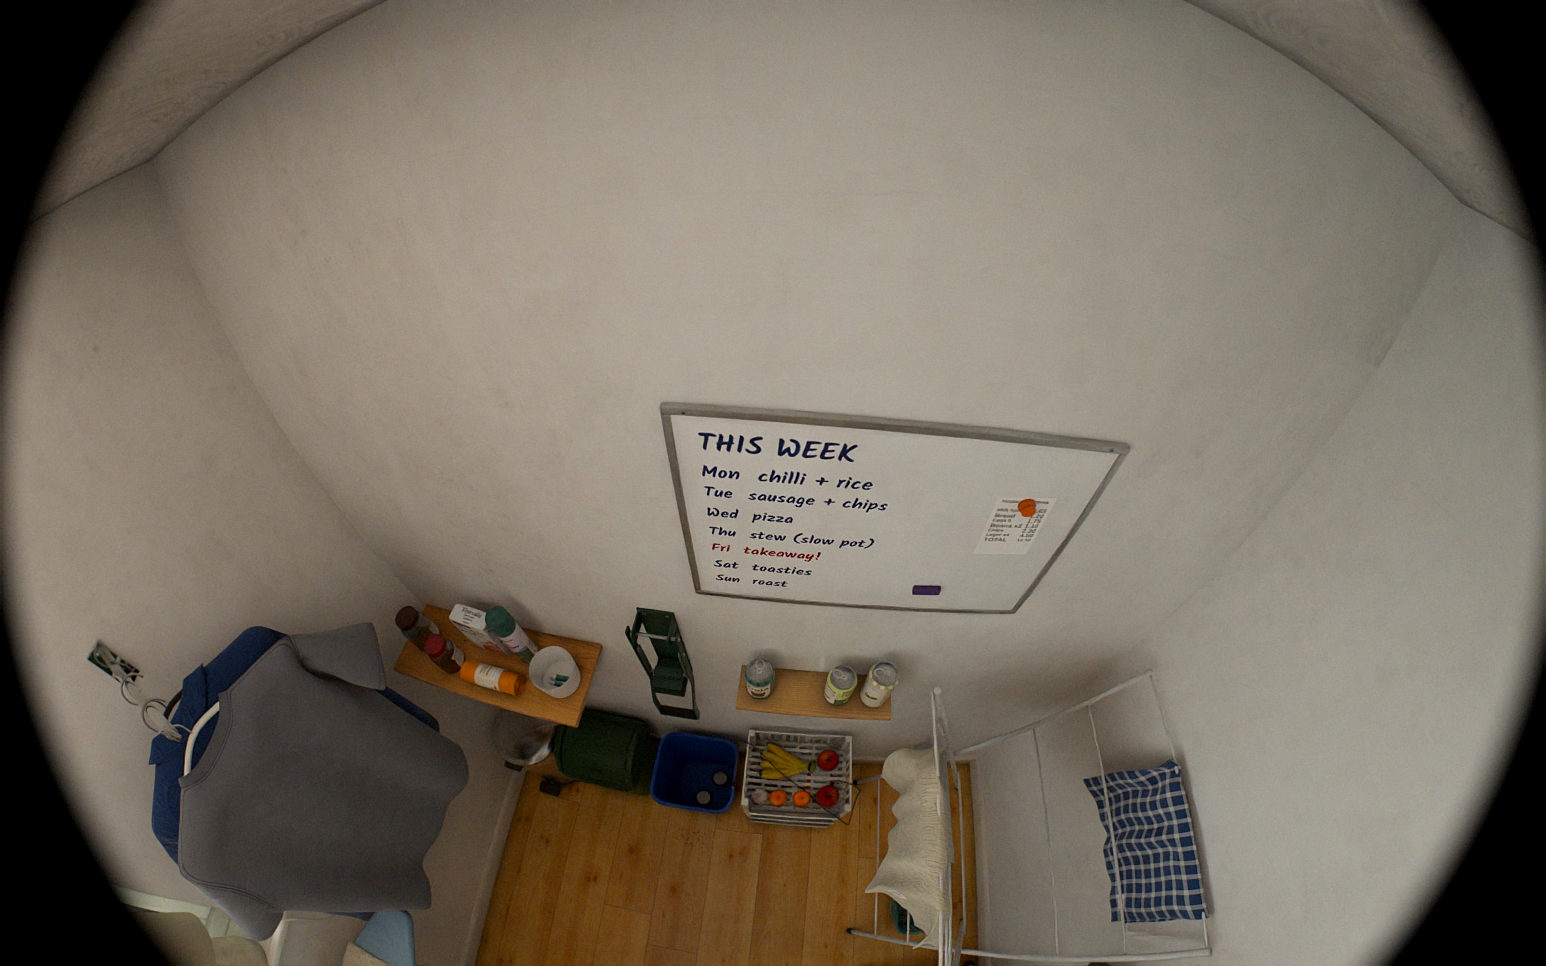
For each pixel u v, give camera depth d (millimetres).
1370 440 376
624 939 1176
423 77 293
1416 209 211
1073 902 813
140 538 352
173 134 240
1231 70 221
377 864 605
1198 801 579
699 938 1208
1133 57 245
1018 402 501
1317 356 378
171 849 228
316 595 757
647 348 500
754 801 1314
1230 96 237
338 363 542
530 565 859
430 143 340
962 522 636
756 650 1003
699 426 560
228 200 345
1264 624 551
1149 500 585
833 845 1490
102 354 267
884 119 324
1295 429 458
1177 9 204
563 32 280
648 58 300
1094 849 826
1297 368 397
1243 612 606
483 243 419
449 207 389
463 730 1265
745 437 566
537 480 674
